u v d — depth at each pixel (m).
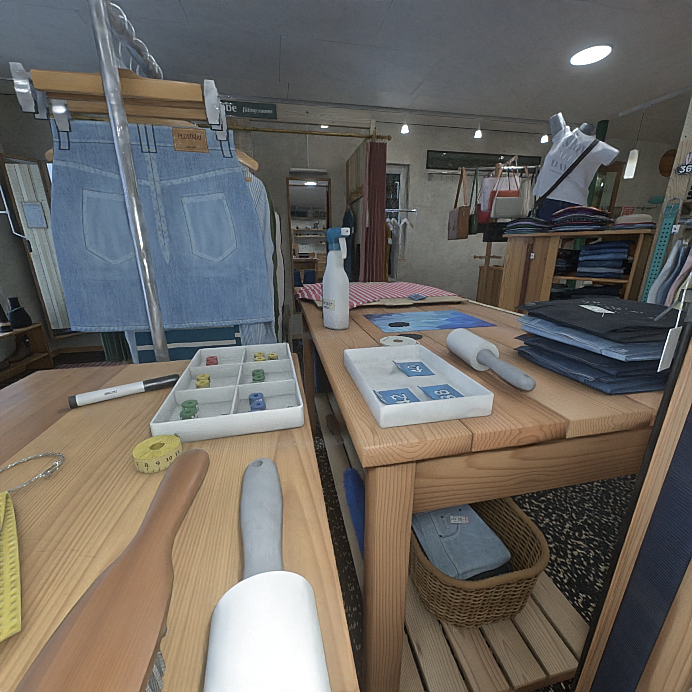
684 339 0.271
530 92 2.841
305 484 0.285
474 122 3.508
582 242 3.831
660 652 0.274
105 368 0.567
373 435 0.359
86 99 0.573
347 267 3.580
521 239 2.340
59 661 0.132
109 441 0.351
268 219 0.946
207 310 0.775
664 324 0.456
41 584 0.202
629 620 0.296
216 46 2.167
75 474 0.300
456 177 3.832
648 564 0.277
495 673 0.648
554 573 1.105
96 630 0.143
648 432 0.508
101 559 0.218
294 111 2.400
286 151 3.389
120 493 0.276
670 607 0.260
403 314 1.000
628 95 2.908
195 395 0.423
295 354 0.635
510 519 0.869
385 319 0.932
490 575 0.784
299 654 0.128
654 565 0.272
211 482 0.289
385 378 0.506
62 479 0.294
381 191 2.616
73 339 3.489
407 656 0.676
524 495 1.453
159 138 0.661
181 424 0.340
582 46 2.192
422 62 2.369
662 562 0.265
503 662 0.665
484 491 0.471
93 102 0.622
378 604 0.472
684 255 1.480
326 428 1.532
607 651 0.322
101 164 0.653
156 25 1.960
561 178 2.409
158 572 0.169
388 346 0.584
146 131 0.653
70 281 0.697
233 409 0.372
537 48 2.211
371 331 0.806
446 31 2.031
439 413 0.382
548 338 0.571
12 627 0.172
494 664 0.662
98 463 0.315
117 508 0.260
